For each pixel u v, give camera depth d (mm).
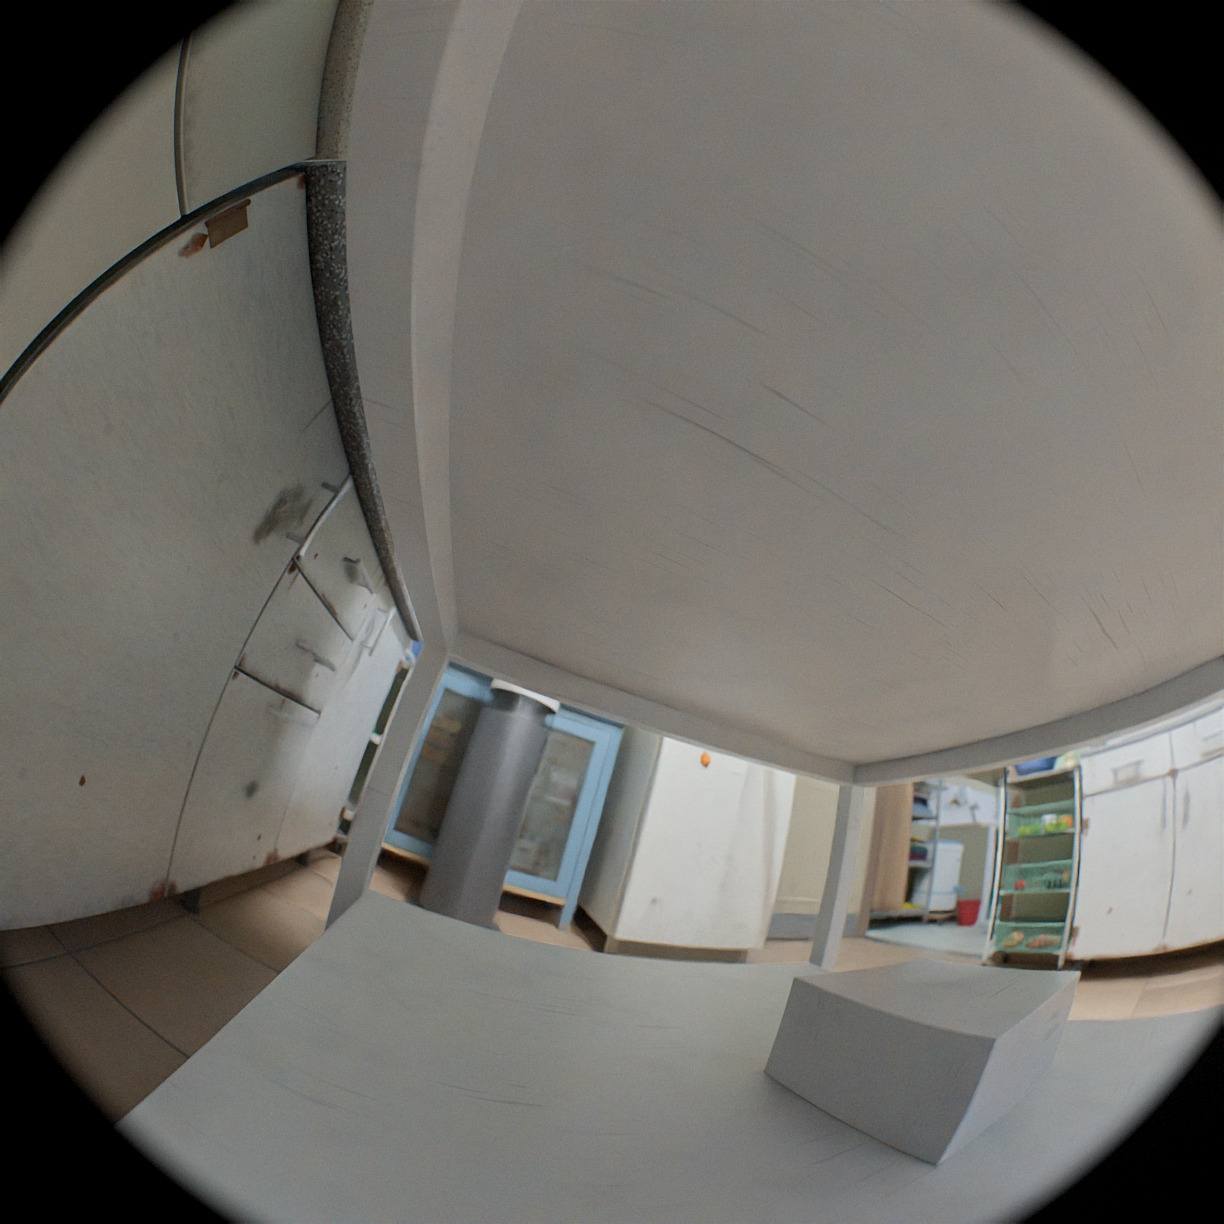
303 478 468
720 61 68
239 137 83
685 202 133
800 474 256
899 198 99
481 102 89
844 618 382
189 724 344
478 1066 198
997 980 211
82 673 164
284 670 580
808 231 129
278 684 569
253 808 533
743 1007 427
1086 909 637
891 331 156
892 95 58
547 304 194
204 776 383
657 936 1143
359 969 275
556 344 217
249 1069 79
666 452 272
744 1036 334
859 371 182
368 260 137
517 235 159
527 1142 123
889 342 162
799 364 191
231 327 226
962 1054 120
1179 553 146
